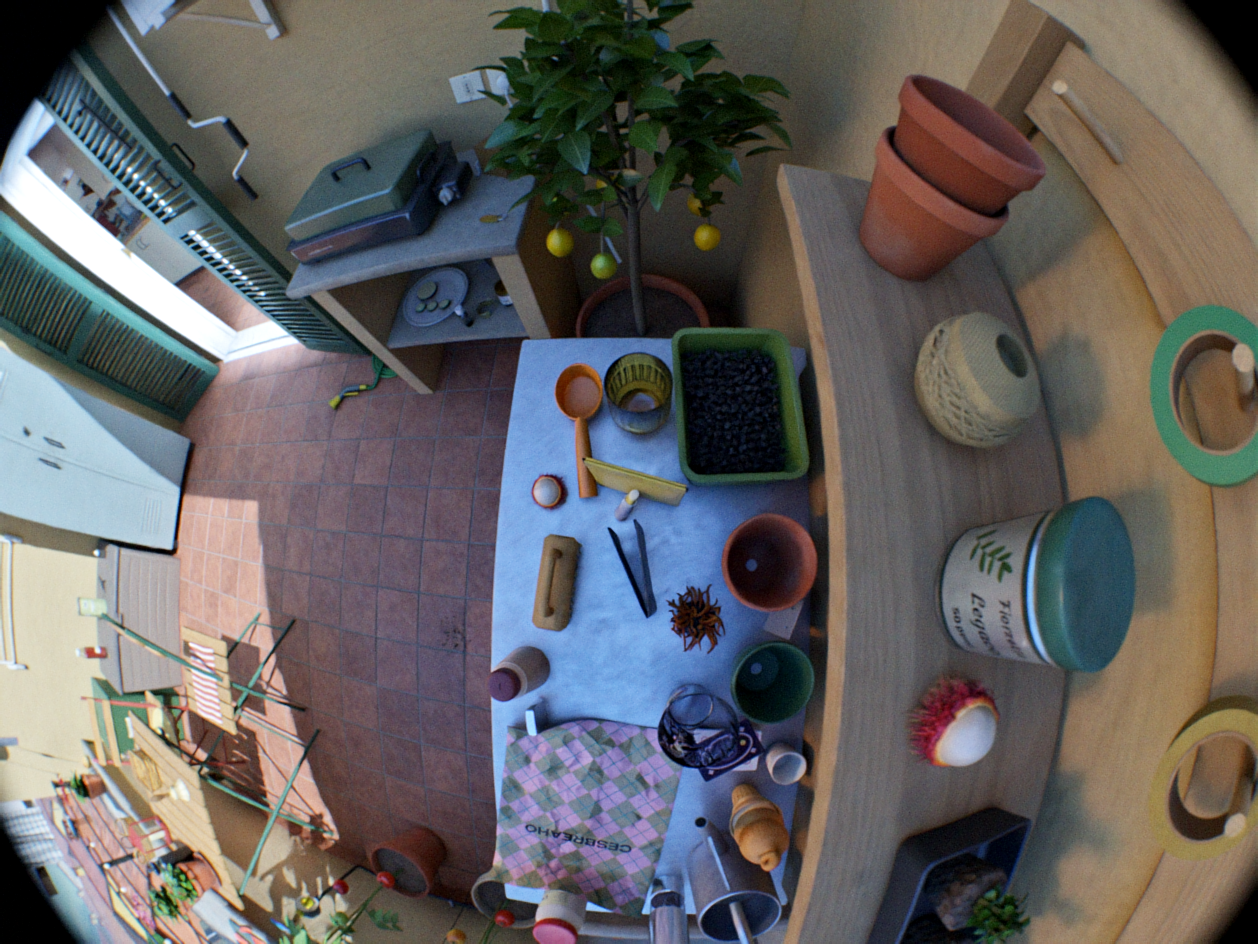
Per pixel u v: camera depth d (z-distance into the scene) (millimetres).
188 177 403
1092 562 96
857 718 165
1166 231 60
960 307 215
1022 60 84
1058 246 162
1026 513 185
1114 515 99
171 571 1275
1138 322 111
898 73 264
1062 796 130
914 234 176
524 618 523
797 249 235
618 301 1229
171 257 1513
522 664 444
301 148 629
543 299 1035
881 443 194
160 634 1117
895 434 195
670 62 337
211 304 1773
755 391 554
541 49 272
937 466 191
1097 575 95
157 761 499
